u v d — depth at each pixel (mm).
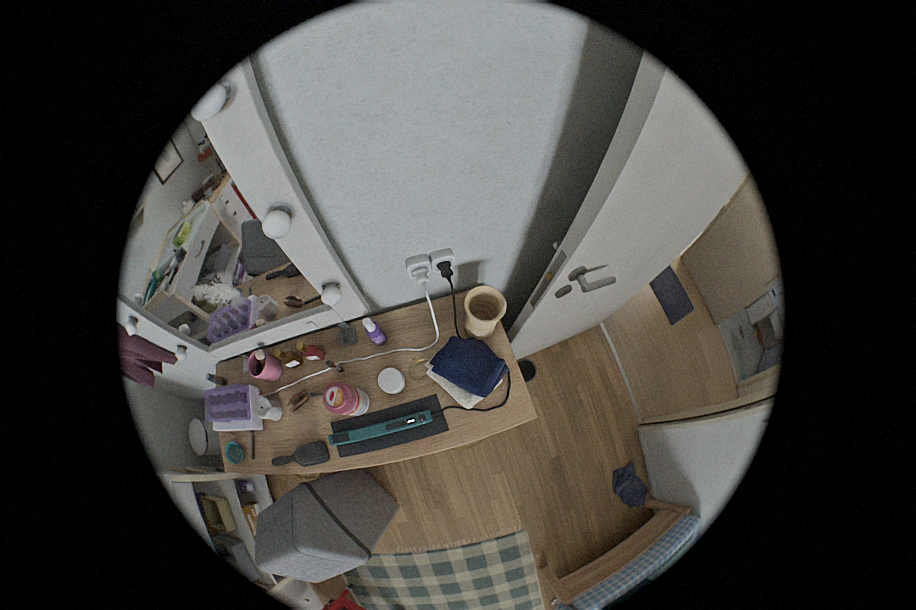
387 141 290
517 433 1250
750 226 767
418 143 309
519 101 263
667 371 1366
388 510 898
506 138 333
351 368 662
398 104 237
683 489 675
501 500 1076
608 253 458
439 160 351
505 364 657
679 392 1283
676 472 779
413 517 1027
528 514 1025
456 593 750
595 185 288
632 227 378
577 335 1505
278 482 1038
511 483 1121
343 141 263
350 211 390
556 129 322
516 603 672
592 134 332
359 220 418
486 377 588
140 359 301
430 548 931
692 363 1378
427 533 981
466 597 729
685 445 754
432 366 643
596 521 946
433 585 785
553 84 230
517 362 729
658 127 149
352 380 647
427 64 186
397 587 760
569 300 677
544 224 593
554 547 895
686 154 189
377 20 101
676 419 878
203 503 474
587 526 939
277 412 566
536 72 209
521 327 766
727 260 1209
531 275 853
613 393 1326
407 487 1111
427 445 576
